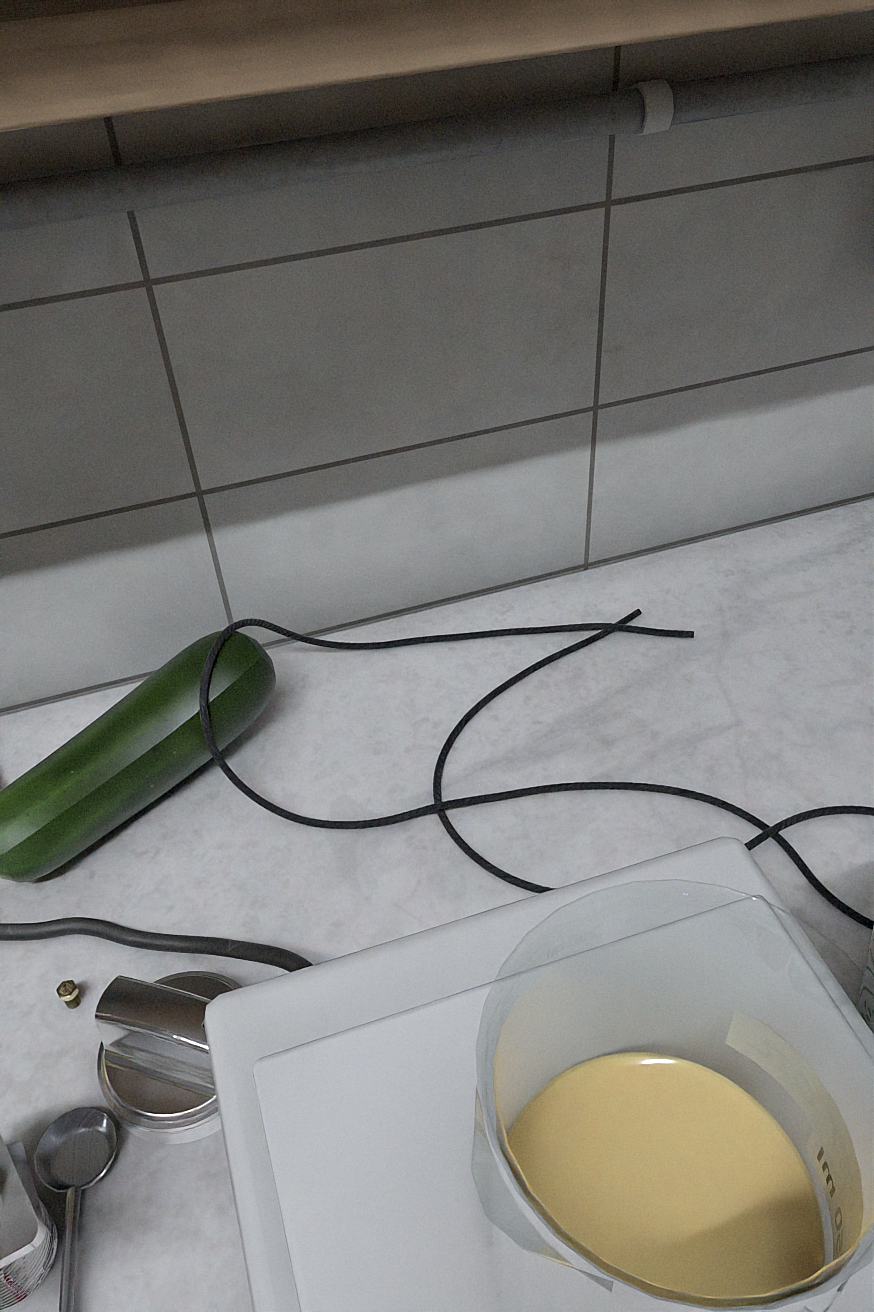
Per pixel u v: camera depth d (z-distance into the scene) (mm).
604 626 538
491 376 489
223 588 518
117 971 411
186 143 384
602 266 471
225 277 420
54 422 436
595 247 463
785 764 473
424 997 301
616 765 478
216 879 441
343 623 558
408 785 475
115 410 441
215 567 509
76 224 390
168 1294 326
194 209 400
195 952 410
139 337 425
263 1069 275
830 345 542
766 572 575
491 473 525
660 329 502
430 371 477
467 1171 254
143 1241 338
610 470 549
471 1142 259
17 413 429
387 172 414
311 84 247
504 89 408
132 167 371
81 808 431
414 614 563
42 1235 307
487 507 538
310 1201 250
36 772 435
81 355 422
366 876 439
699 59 424
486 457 518
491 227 442
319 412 472
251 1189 265
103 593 498
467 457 514
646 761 478
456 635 543
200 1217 343
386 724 503
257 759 491
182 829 462
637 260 474
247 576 518
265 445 474
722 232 479
